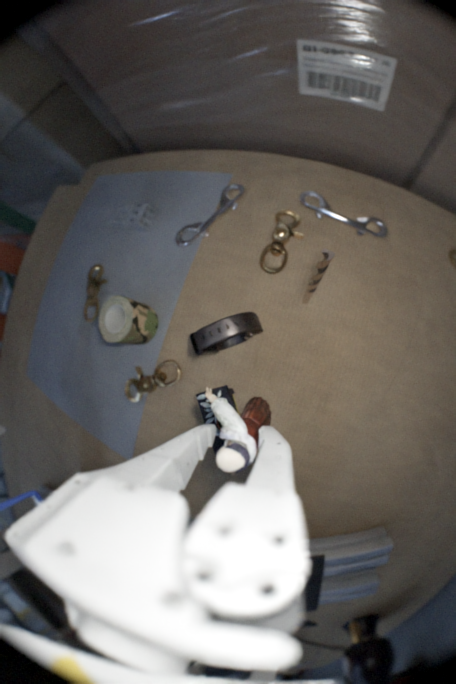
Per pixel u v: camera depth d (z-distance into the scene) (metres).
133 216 0.246
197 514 0.226
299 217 0.227
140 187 0.279
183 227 0.248
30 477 0.290
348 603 0.168
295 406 0.220
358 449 0.203
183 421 0.238
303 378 0.221
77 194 0.314
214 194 0.255
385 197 0.217
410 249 0.209
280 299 0.231
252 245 0.241
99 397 0.260
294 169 0.240
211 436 0.102
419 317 0.202
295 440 0.216
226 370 0.234
